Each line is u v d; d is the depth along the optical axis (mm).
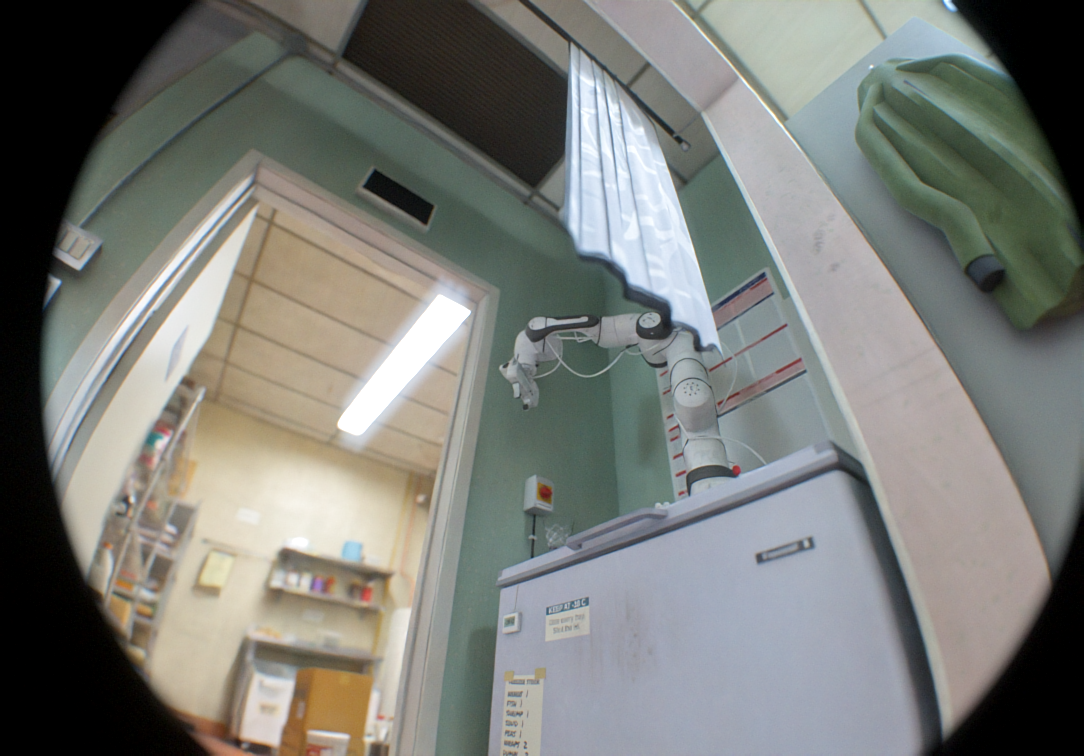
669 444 1847
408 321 3477
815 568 633
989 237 607
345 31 1962
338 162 1857
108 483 1395
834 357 743
